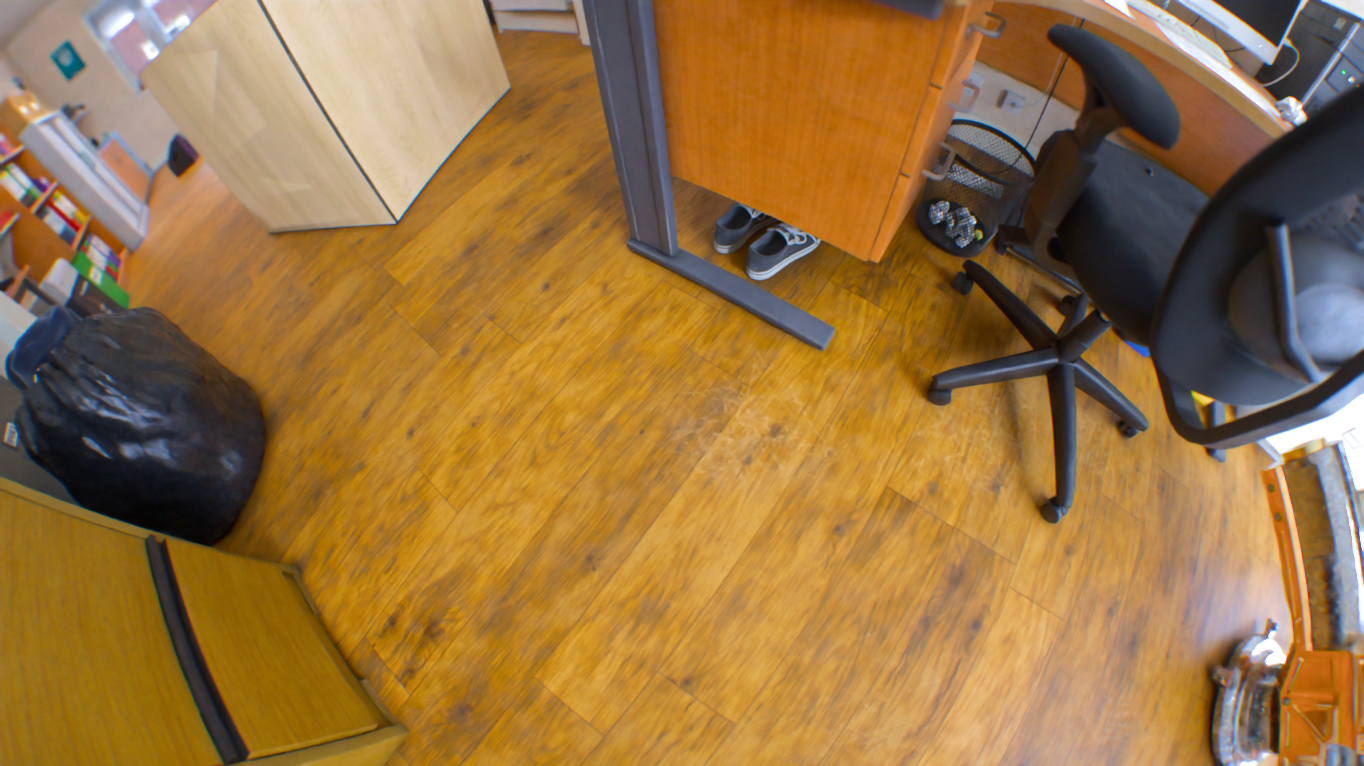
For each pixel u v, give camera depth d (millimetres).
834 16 410
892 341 930
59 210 862
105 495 402
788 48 481
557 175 1258
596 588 720
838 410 860
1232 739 352
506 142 1390
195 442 604
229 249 1332
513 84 1650
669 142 760
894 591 692
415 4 955
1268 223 176
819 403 869
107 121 1751
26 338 259
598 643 675
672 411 874
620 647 671
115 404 418
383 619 680
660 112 687
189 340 698
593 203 1179
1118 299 410
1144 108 239
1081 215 444
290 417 901
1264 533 598
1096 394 746
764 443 836
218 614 400
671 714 615
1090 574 656
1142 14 423
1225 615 536
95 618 190
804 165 630
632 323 976
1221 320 274
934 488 774
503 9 2027
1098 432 797
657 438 849
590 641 676
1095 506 720
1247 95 274
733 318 971
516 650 666
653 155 765
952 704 584
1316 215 137
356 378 946
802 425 849
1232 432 306
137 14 1431
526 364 939
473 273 1081
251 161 950
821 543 743
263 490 803
